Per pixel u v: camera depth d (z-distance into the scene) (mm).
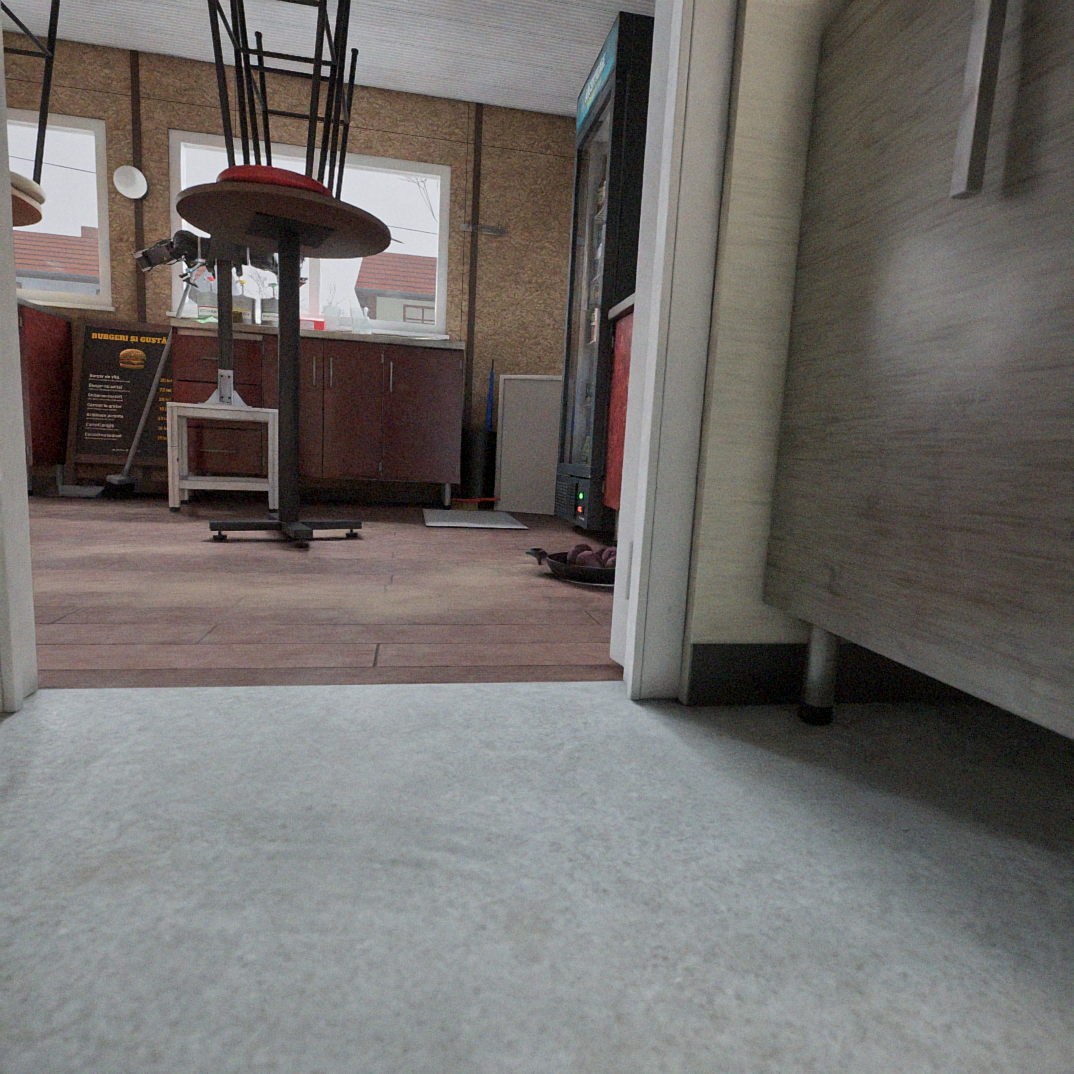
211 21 1760
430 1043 381
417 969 434
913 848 604
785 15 814
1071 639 493
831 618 771
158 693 870
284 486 2254
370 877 523
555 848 575
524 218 3896
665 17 923
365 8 2994
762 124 828
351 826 592
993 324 566
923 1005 426
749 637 930
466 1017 399
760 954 463
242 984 415
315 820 598
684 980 436
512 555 2181
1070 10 506
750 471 893
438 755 737
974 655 576
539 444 3686
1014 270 548
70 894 487
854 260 747
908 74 672
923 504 638
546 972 437
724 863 566
